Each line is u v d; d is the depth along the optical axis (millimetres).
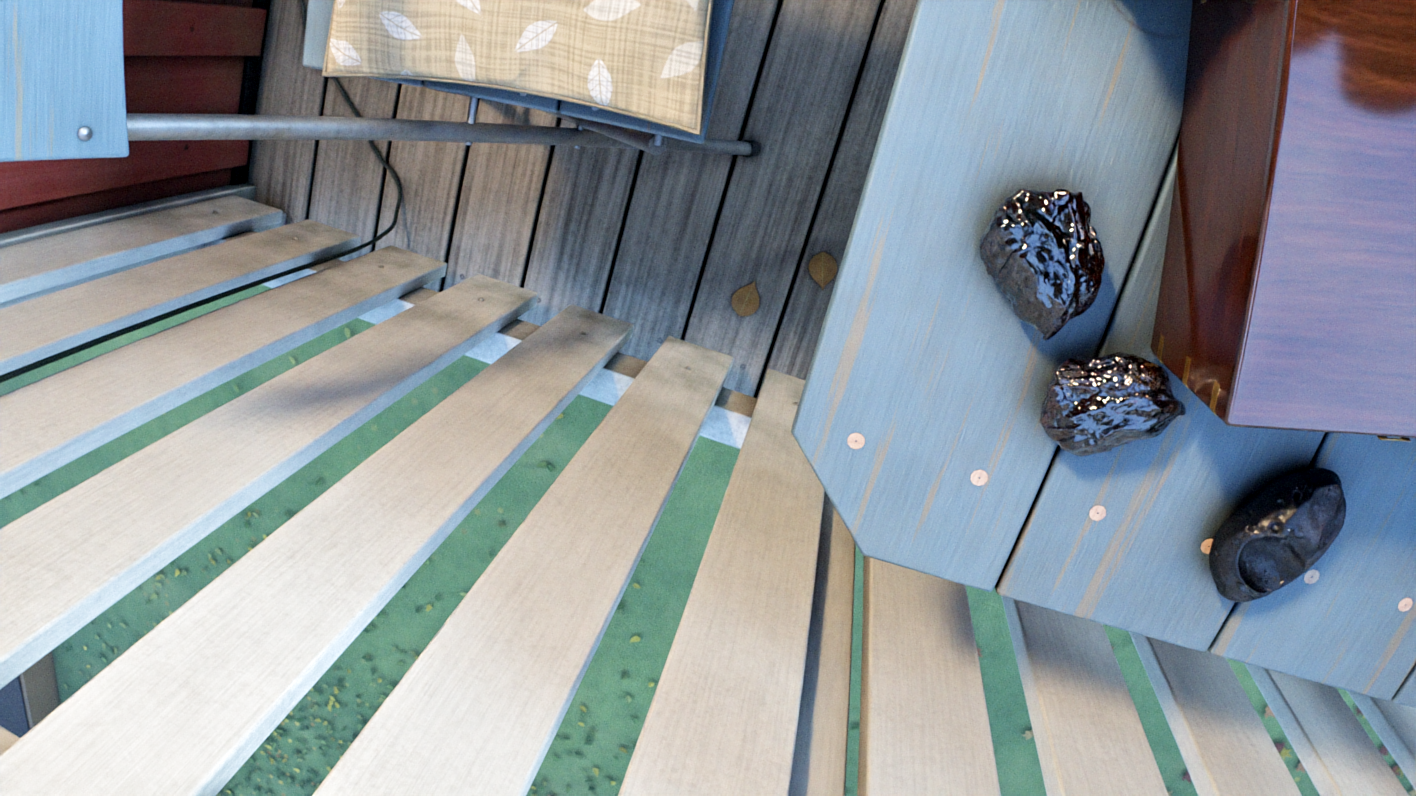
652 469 800
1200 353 343
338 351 840
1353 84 263
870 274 425
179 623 457
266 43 1187
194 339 774
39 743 354
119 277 849
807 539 758
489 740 454
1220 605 446
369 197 1238
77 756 356
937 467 452
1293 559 401
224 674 435
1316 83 266
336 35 671
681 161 1136
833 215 1122
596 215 1183
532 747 458
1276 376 303
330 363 811
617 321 1156
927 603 711
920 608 701
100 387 650
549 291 1233
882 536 471
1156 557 444
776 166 1115
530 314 1251
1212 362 330
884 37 1034
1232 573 410
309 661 465
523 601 574
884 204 412
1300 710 692
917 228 413
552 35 630
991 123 390
